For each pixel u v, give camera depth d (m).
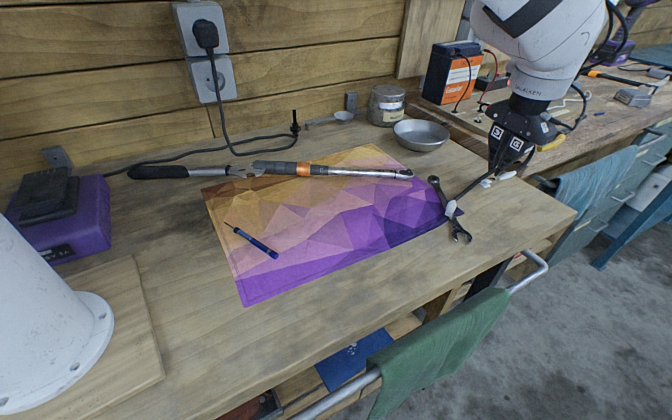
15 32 0.463
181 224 0.480
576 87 0.431
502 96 0.837
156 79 0.585
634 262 1.593
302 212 0.506
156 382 0.304
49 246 0.392
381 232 0.473
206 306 0.372
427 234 0.473
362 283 0.402
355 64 0.772
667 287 1.477
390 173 0.568
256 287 0.393
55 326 0.277
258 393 0.323
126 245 0.445
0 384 0.266
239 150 0.657
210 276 0.406
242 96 0.683
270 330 0.350
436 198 0.540
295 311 0.369
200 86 0.577
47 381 0.285
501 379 1.145
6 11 0.446
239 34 0.609
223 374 0.314
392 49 0.799
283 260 0.427
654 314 1.364
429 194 0.549
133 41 0.536
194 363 0.321
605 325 1.319
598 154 1.038
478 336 0.449
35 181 0.437
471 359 1.199
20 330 0.250
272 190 0.549
